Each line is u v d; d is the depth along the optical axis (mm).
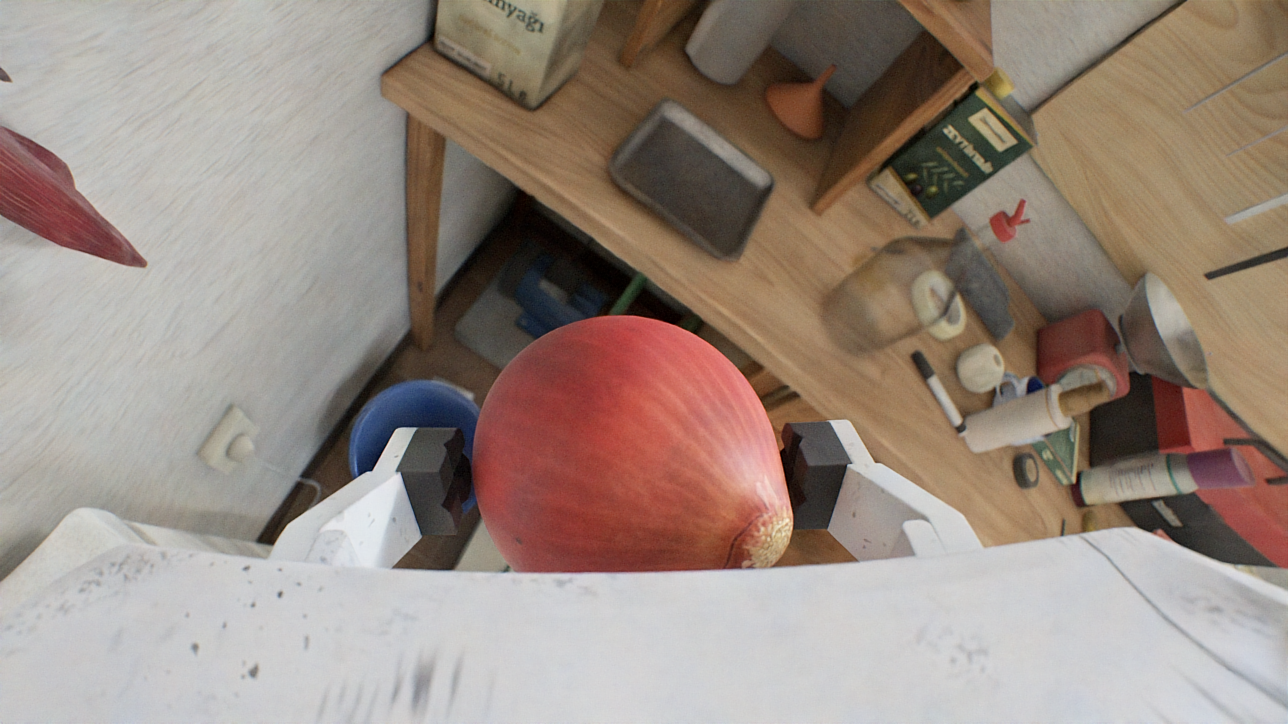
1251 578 56
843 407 582
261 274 524
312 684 53
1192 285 638
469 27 478
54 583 62
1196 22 462
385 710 51
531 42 466
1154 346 582
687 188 584
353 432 943
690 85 648
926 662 53
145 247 332
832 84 765
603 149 562
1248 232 565
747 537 90
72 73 222
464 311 1350
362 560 95
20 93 211
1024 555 65
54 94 221
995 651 53
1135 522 822
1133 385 772
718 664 56
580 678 55
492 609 63
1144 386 749
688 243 565
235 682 52
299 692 52
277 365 686
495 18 457
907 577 64
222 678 52
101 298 313
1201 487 563
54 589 60
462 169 903
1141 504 780
